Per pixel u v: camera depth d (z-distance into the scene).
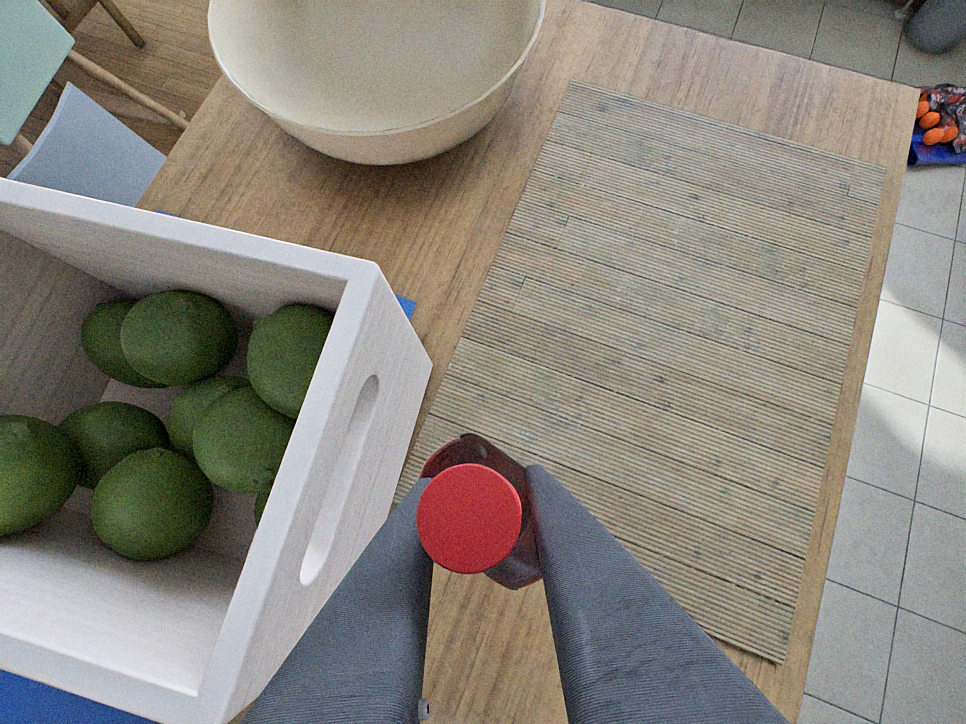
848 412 0.332
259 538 0.164
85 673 0.155
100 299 0.317
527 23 0.357
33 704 0.295
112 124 0.639
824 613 1.111
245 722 0.062
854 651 1.089
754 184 0.380
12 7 0.843
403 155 0.338
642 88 0.411
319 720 0.060
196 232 0.197
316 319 0.222
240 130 0.411
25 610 0.175
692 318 0.352
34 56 0.894
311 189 0.393
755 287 0.357
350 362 0.184
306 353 0.213
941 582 1.121
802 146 0.389
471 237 0.377
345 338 0.183
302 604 0.197
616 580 0.075
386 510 0.311
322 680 0.066
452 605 0.306
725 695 0.057
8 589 0.187
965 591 1.115
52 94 1.226
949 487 1.178
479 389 0.342
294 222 0.385
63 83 1.601
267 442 0.230
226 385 0.274
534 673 0.294
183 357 0.259
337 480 0.222
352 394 0.195
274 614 0.171
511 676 0.294
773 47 1.557
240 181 0.397
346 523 0.230
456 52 0.418
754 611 0.299
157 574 0.243
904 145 0.388
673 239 0.370
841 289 0.355
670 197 0.380
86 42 1.647
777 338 0.346
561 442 0.330
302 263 0.192
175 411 0.269
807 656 0.293
